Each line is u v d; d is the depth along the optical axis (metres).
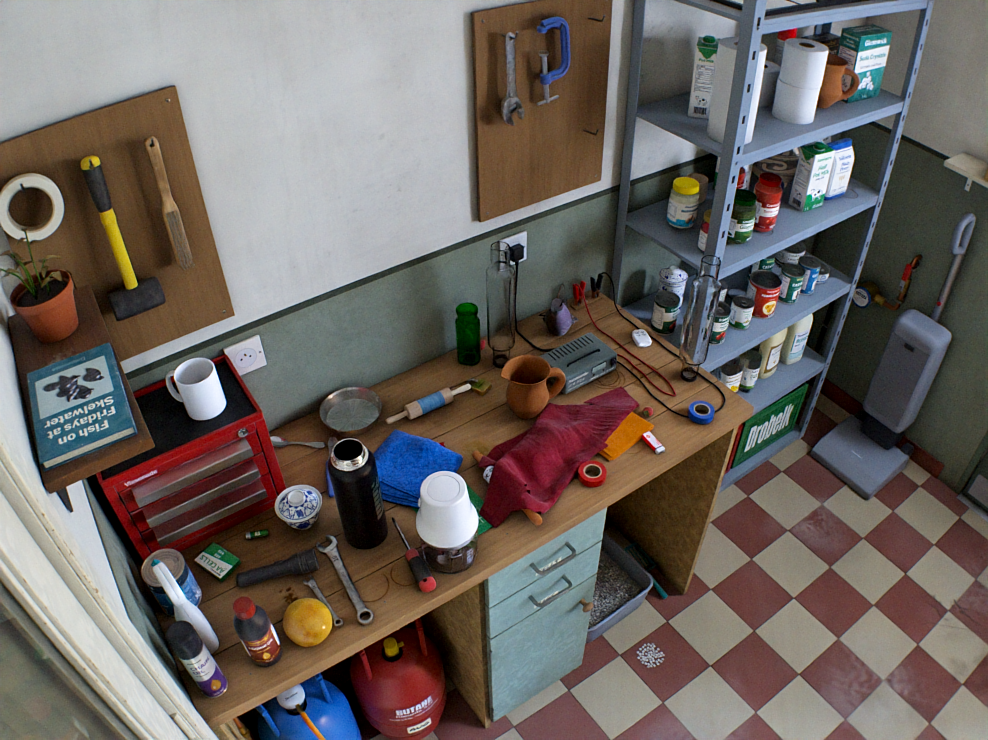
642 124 1.935
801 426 2.922
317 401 1.829
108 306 1.357
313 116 1.407
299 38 1.299
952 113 2.130
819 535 2.572
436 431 1.782
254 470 1.481
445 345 1.980
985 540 2.503
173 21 1.151
